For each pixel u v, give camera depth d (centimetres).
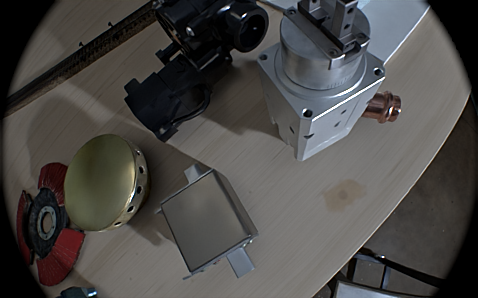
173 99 15.2
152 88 15.2
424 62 15.2
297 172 15.1
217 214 12.6
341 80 7.5
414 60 15.4
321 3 7.1
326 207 14.0
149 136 19.0
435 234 92.4
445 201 95.4
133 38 24.1
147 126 15.2
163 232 16.1
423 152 13.4
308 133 9.3
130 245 16.4
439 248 89.8
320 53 6.5
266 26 15.5
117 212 13.7
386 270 78.2
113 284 15.7
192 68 15.2
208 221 12.6
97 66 24.2
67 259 16.3
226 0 13.7
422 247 92.4
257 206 15.0
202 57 15.6
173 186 17.0
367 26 6.4
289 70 8.0
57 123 23.1
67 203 14.9
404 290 88.7
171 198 13.6
